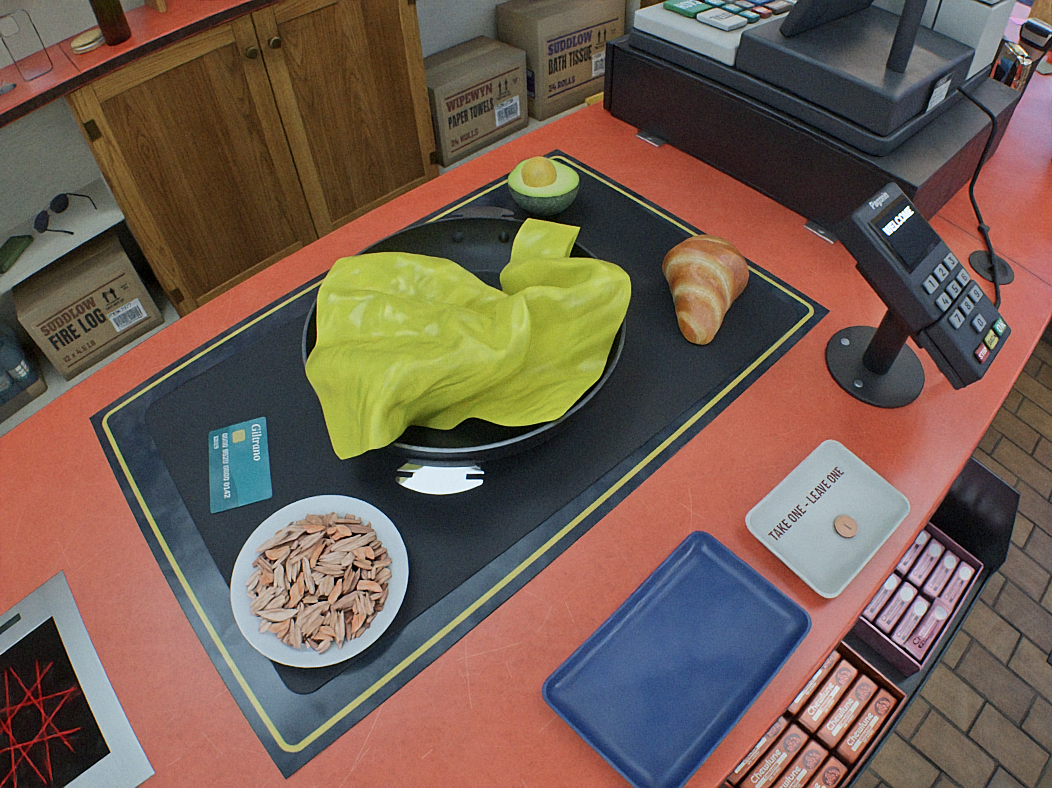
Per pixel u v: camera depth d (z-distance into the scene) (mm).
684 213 722
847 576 449
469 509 498
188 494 506
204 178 1559
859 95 588
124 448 536
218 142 1526
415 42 1741
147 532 486
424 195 750
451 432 536
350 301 514
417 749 394
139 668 419
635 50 762
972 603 684
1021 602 1336
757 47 643
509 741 397
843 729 592
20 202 1464
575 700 410
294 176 1748
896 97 563
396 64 1752
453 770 386
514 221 633
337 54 1606
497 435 533
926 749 1159
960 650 1281
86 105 1222
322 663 412
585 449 530
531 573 467
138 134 1360
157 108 1356
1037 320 622
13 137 1354
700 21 713
